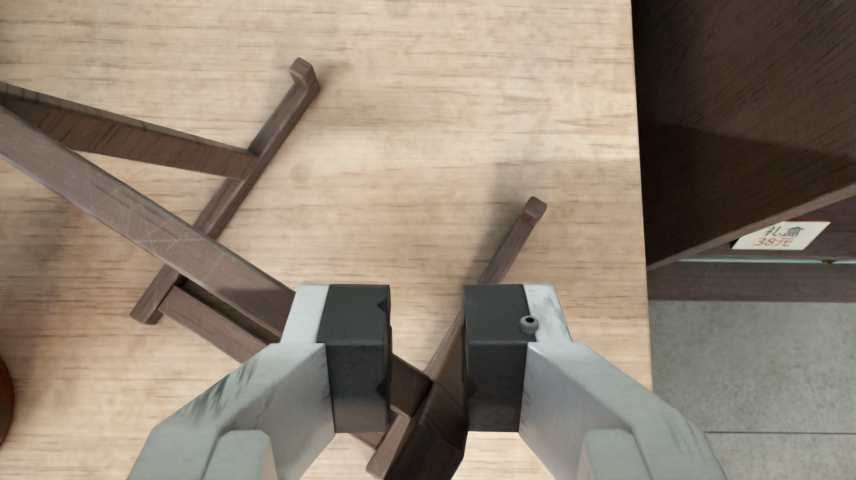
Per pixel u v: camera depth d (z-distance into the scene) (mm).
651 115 586
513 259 252
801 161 353
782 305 1015
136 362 254
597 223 267
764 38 393
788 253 603
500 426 94
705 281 934
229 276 110
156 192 267
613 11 286
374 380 89
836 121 324
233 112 275
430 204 268
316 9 285
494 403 92
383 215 267
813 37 344
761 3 397
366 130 274
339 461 248
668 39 547
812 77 344
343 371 88
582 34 284
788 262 940
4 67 277
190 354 255
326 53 281
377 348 86
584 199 269
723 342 1003
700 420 979
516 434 250
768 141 387
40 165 114
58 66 278
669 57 545
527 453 249
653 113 581
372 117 275
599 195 270
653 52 583
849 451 973
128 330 256
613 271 263
